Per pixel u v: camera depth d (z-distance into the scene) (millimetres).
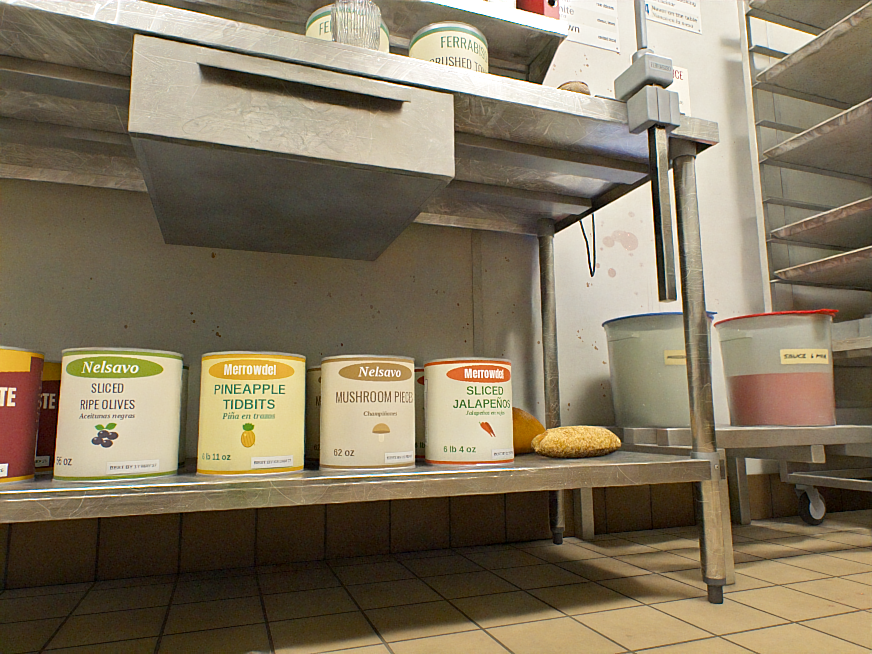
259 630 911
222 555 1284
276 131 819
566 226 1599
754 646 827
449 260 1584
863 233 1767
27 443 775
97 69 906
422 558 1367
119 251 1306
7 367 750
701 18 2046
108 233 1303
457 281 1583
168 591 1125
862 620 926
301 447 885
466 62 1081
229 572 1260
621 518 1647
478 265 1609
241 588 1140
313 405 1067
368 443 877
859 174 1973
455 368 959
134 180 1318
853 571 1213
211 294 1361
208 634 897
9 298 1221
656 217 992
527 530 1543
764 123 1877
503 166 1274
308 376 1093
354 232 1173
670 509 1708
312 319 1434
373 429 881
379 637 877
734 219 1970
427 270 1557
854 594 1059
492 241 1637
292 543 1337
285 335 1406
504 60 1728
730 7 2105
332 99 854
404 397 918
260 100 817
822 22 1988
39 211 1262
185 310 1336
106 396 764
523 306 1644
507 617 958
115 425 763
